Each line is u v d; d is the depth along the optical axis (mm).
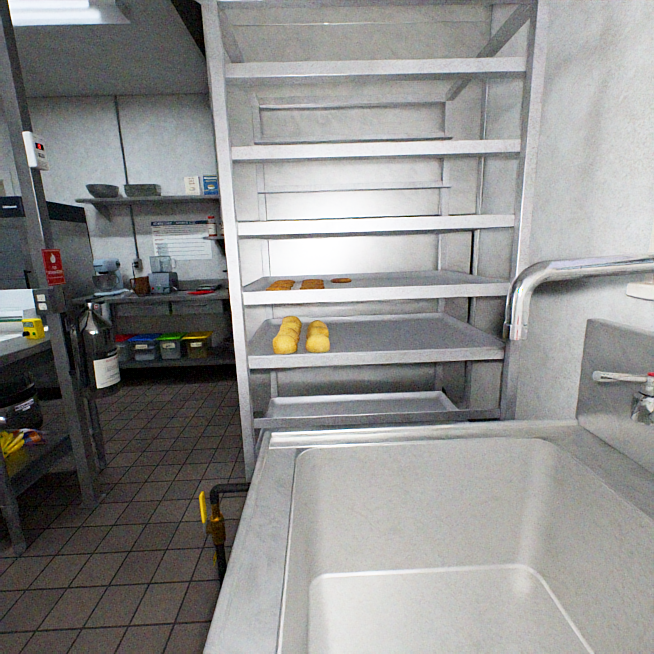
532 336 987
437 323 1210
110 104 3427
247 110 1179
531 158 730
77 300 3185
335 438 731
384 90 1178
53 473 2122
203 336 3394
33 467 1761
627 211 672
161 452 2308
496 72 721
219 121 700
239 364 805
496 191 1153
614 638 555
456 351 836
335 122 1194
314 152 737
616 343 649
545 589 711
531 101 708
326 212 1253
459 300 1349
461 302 1351
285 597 402
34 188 1517
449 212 1265
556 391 895
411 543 749
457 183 1246
